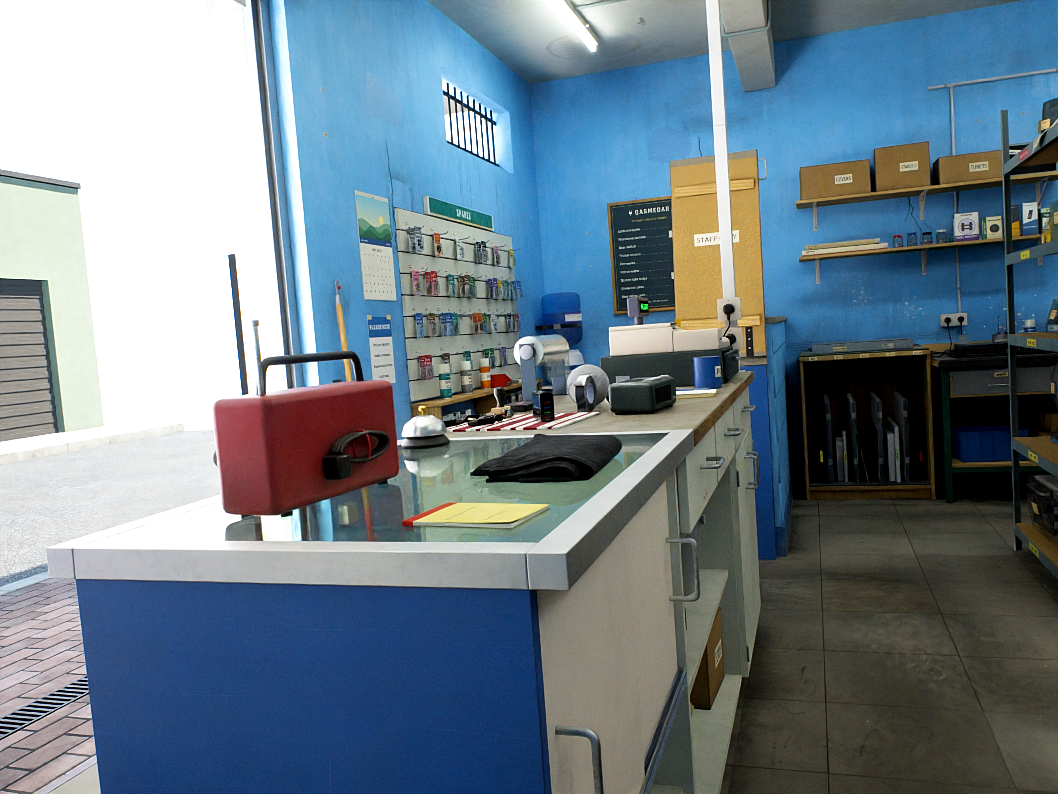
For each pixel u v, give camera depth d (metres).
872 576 3.590
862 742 2.215
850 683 2.573
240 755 0.832
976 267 5.322
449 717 0.758
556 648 0.800
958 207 5.321
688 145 5.785
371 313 3.742
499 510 0.875
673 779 1.526
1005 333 5.203
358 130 3.707
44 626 3.751
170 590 0.840
